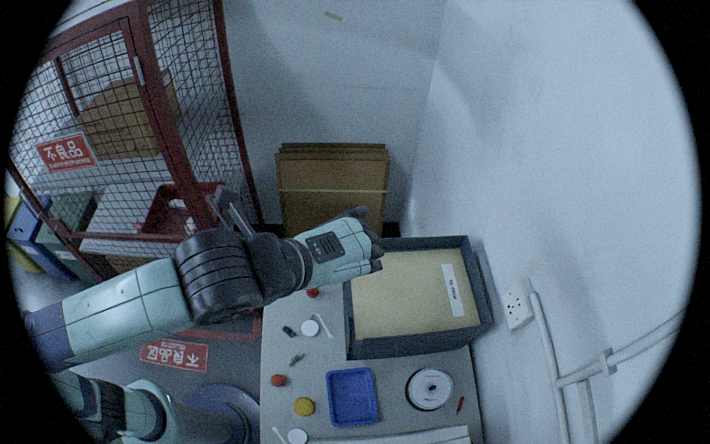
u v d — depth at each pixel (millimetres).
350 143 1405
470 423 657
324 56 1084
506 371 619
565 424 349
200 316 227
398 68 1139
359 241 379
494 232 745
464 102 892
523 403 517
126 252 1054
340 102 1251
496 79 681
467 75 847
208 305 225
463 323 691
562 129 461
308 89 1192
